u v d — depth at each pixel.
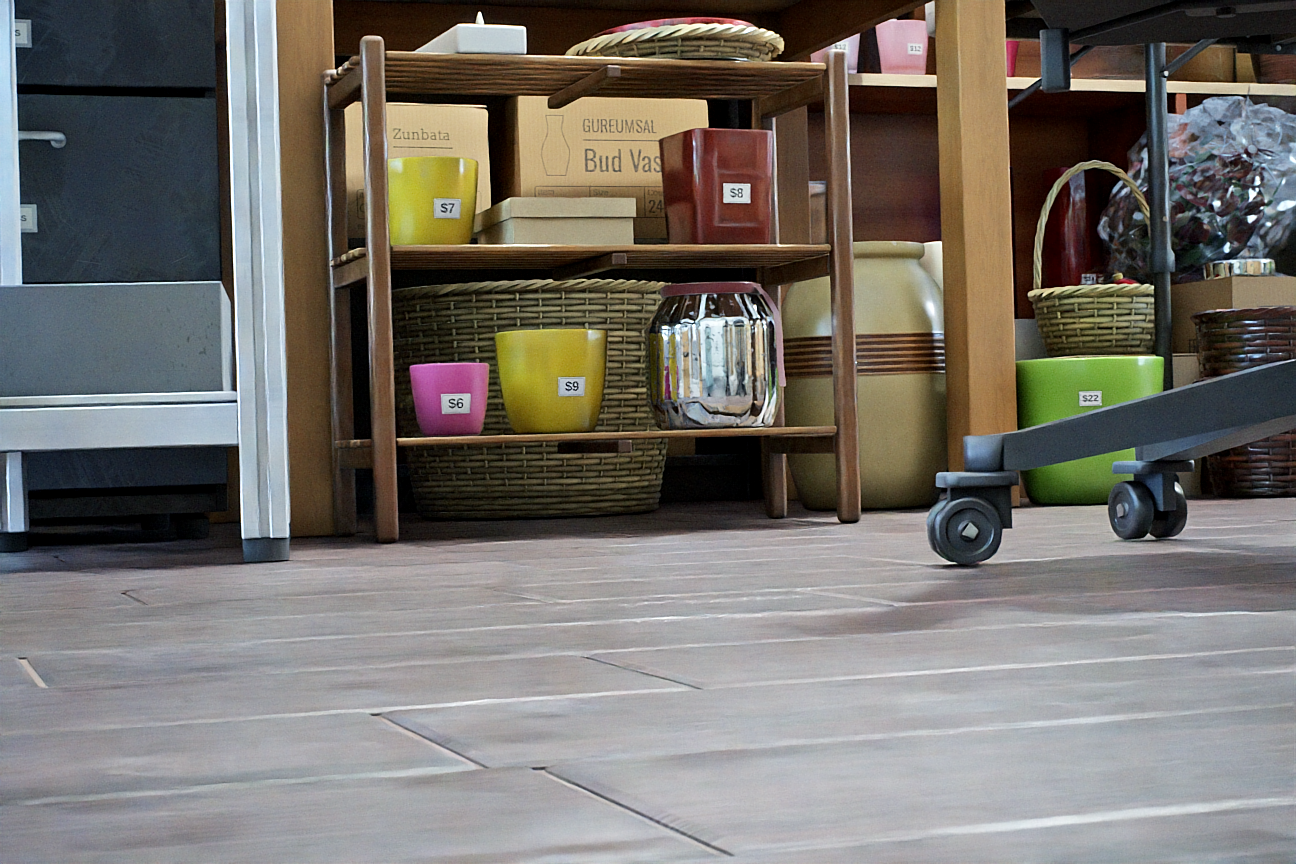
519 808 0.600
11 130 2.342
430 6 3.217
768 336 2.475
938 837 0.539
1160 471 1.872
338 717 0.817
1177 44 3.571
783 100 2.570
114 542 2.533
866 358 2.802
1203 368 2.924
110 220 2.492
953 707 0.792
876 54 3.687
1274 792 0.590
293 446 2.499
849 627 1.131
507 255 2.372
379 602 1.418
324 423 2.510
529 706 0.834
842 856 0.519
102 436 1.959
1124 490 1.897
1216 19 1.790
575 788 0.650
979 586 1.401
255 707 0.856
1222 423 1.608
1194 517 2.329
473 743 0.735
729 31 2.389
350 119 3.310
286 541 1.991
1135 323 3.048
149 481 2.502
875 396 2.802
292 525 2.497
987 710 0.781
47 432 1.952
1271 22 1.810
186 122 2.520
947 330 2.816
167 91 2.617
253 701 0.877
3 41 2.341
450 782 0.650
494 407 2.853
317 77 2.512
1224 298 3.050
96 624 1.305
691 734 0.741
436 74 2.415
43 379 2.028
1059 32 1.612
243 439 1.975
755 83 2.533
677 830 0.572
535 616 1.266
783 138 3.366
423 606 1.371
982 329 2.772
